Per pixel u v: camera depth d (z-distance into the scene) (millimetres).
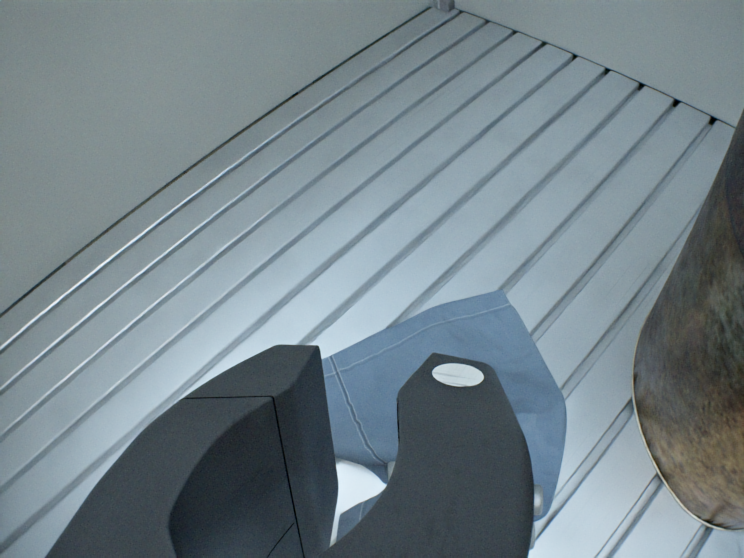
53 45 474
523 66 708
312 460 134
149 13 527
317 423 139
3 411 511
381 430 415
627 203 548
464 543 72
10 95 470
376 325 509
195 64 604
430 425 99
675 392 340
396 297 524
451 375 119
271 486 116
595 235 531
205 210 633
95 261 614
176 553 72
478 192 586
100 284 591
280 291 548
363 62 763
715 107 595
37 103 495
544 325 496
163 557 71
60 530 431
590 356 471
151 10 527
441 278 534
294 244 595
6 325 578
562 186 574
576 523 382
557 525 384
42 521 438
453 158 634
